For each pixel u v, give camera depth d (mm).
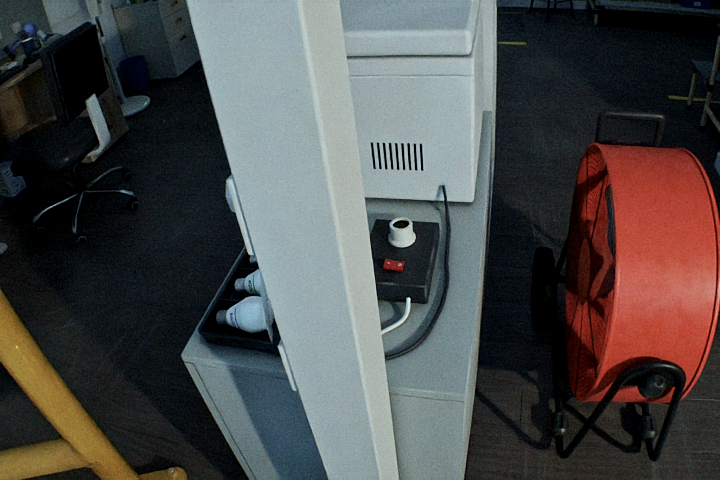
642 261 962
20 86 2773
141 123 3455
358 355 562
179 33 3994
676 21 4165
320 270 493
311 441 912
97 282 2156
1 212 2770
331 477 777
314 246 476
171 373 1727
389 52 902
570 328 1424
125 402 1642
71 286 2154
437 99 936
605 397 1057
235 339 814
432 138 989
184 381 1695
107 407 1629
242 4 348
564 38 3888
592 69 3356
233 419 933
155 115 3530
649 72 3265
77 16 3435
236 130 417
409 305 848
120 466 1139
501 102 3053
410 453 859
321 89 391
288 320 552
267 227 475
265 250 494
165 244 2314
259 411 887
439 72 903
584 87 3133
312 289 513
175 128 3299
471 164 1004
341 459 728
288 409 858
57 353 1843
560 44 3783
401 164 1041
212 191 2620
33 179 3041
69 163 2227
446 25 875
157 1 3674
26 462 1038
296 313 541
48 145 2316
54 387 937
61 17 3284
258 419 908
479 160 1198
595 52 3609
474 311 842
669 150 1129
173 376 1716
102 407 1630
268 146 419
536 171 2436
